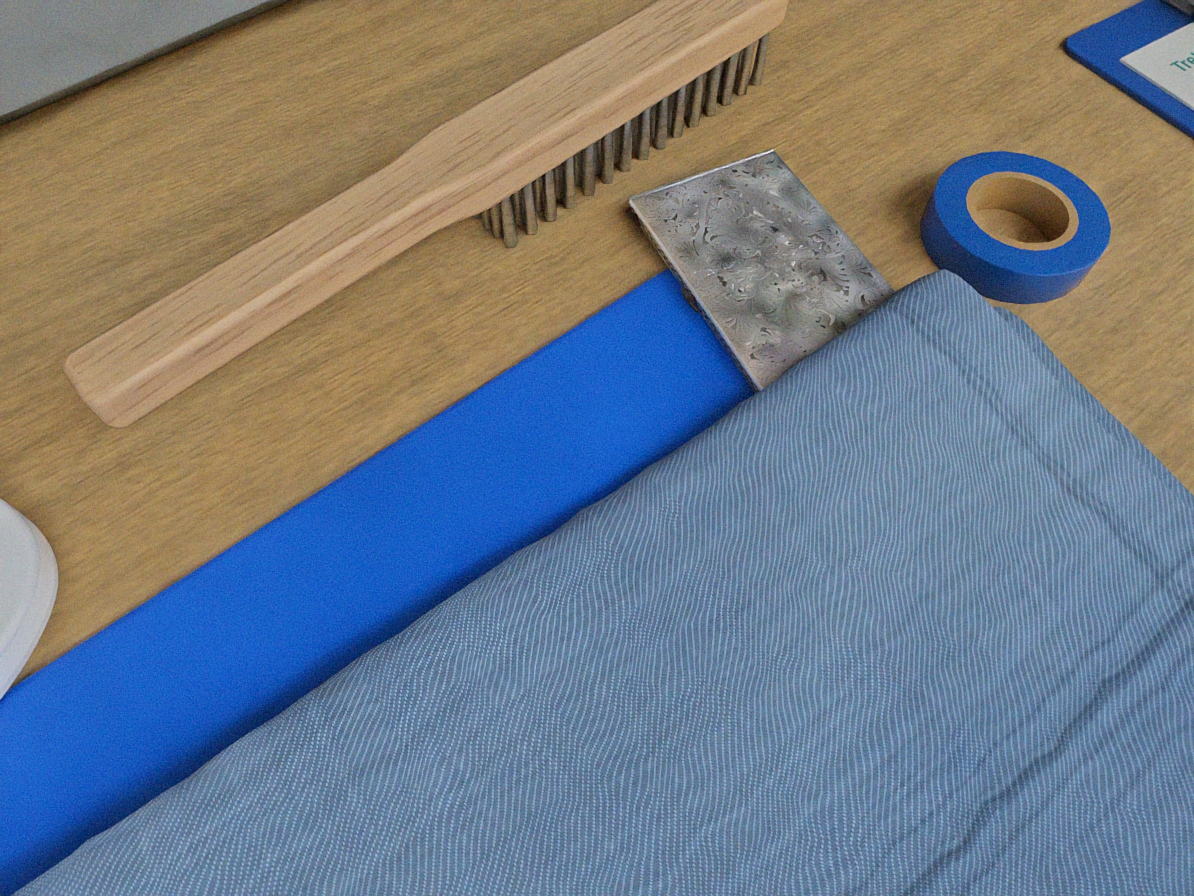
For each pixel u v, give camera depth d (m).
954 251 0.272
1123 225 0.292
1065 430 0.235
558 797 0.186
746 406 0.238
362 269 0.243
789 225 0.280
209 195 0.304
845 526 0.218
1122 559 0.219
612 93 0.267
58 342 0.269
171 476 0.244
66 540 0.233
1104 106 0.326
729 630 0.205
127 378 0.211
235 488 0.241
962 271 0.273
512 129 0.258
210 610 0.219
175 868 0.175
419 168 0.249
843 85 0.333
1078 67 0.338
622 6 0.361
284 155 0.314
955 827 0.188
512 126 0.259
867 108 0.325
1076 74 0.336
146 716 0.205
